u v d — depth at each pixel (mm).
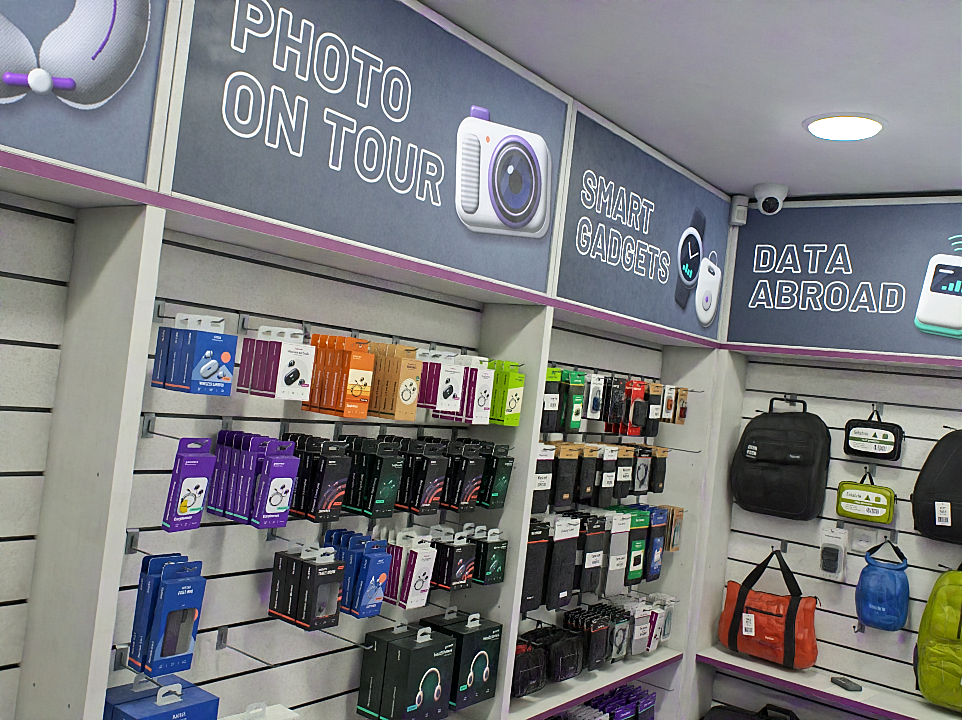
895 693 3174
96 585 1462
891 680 3185
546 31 2074
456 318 2498
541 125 2384
